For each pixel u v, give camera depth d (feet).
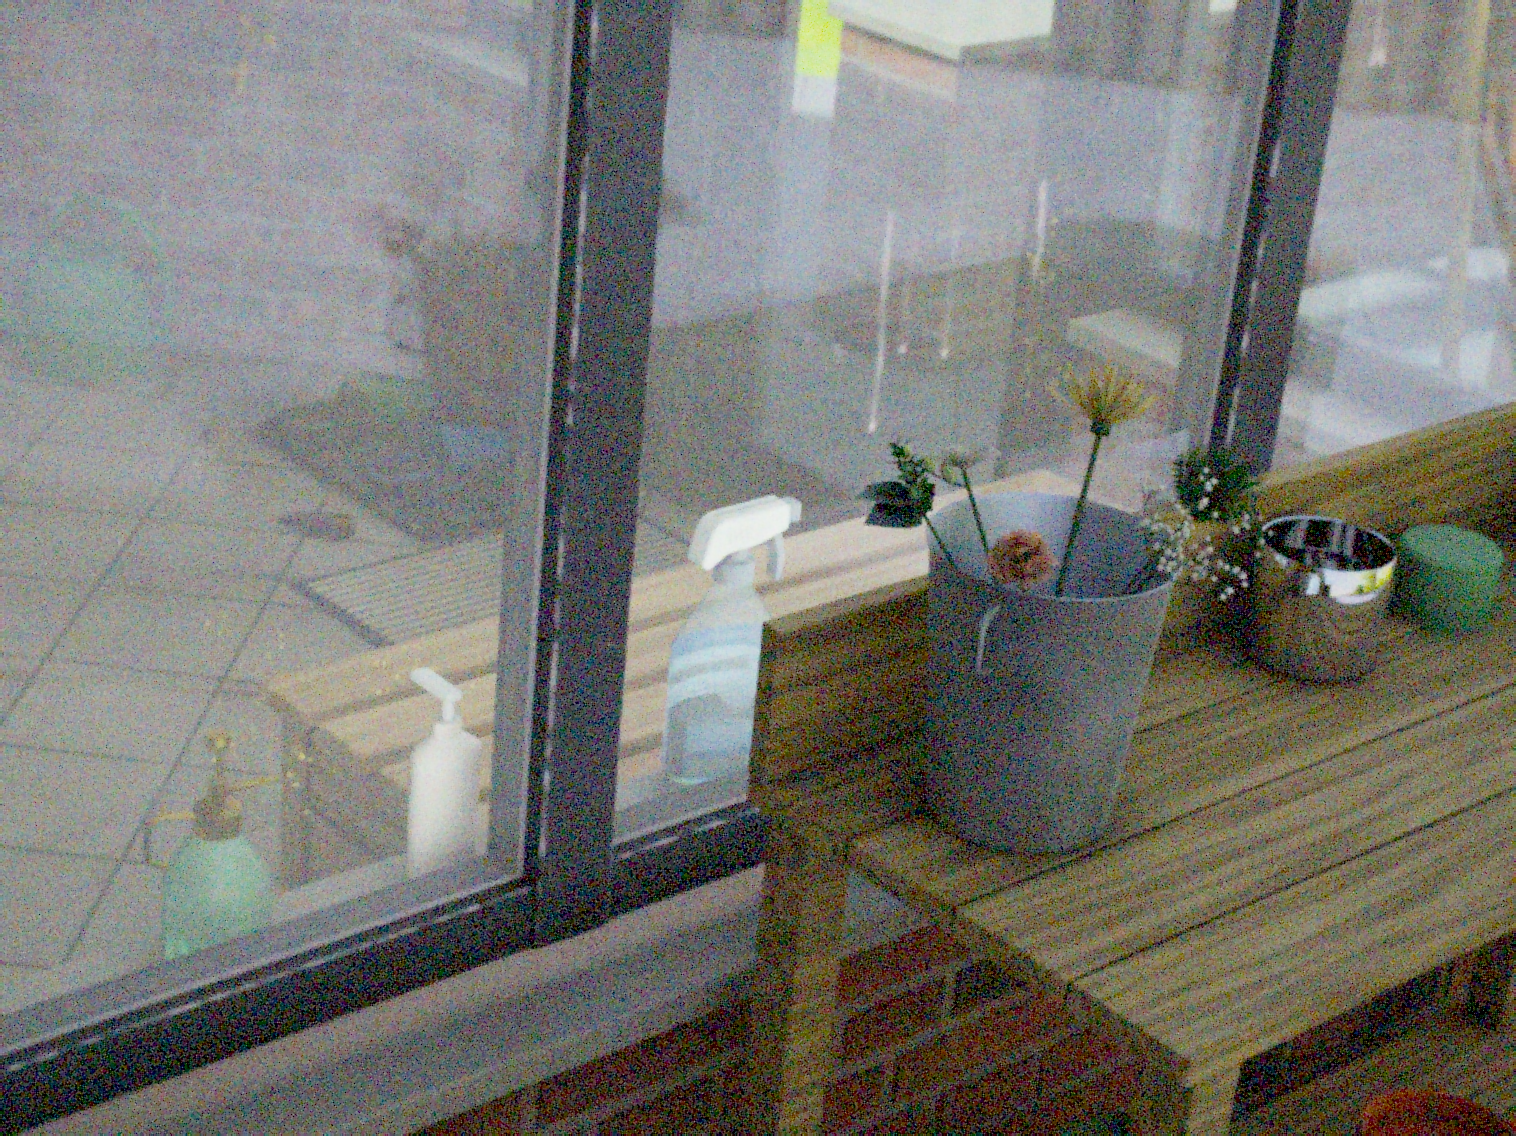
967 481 6.422
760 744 6.511
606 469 6.565
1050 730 6.172
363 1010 6.722
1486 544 7.688
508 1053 6.613
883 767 6.658
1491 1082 8.961
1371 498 7.754
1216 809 6.611
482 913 6.867
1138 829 6.493
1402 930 6.183
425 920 6.769
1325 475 7.566
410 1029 6.667
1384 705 7.184
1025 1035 8.076
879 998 7.571
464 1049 6.612
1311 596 7.148
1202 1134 5.835
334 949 6.621
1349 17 7.765
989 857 6.319
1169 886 6.270
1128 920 6.124
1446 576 7.561
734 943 7.130
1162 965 5.969
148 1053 6.334
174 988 6.391
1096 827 6.394
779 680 6.429
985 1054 7.978
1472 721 7.144
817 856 6.582
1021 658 6.091
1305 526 7.440
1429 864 6.460
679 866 7.277
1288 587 7.173
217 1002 6.412
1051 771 6.228
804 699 6.510
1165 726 6.974
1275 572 7.196
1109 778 6.333
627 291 6.402
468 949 6.882
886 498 6.090
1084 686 6.125
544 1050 6.651
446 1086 6.481
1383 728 7.066
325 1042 6.590
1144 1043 5.746
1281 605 7.201
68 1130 6.206
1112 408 6.477
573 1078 6.861
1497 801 6.766
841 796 6.514
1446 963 9.612
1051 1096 8.305
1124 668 6.155
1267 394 8.167
